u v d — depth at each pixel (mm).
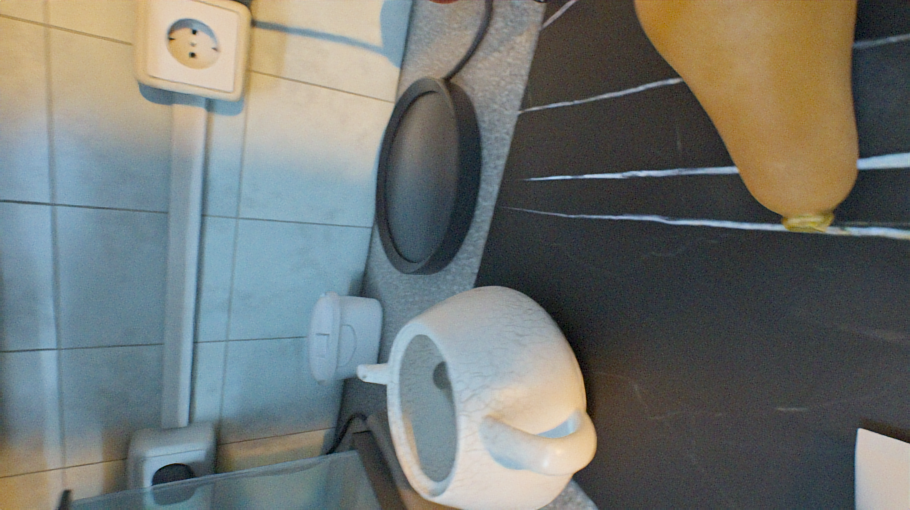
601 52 263
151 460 513
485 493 228
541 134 305
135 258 466
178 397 532
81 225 435
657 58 231
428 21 465
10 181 400
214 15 392
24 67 378
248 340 553
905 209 149
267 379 584
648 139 234
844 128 147
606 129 258
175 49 403
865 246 158
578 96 277
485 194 364
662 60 229
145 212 455
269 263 531
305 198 522
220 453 592
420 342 312
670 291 220
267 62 456
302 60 469
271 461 633
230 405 574
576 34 281
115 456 531
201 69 402
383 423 418
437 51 445
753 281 188
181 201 460
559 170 289
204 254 495
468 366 227
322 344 504
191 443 531
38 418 479
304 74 475
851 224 161
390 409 296
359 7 476
